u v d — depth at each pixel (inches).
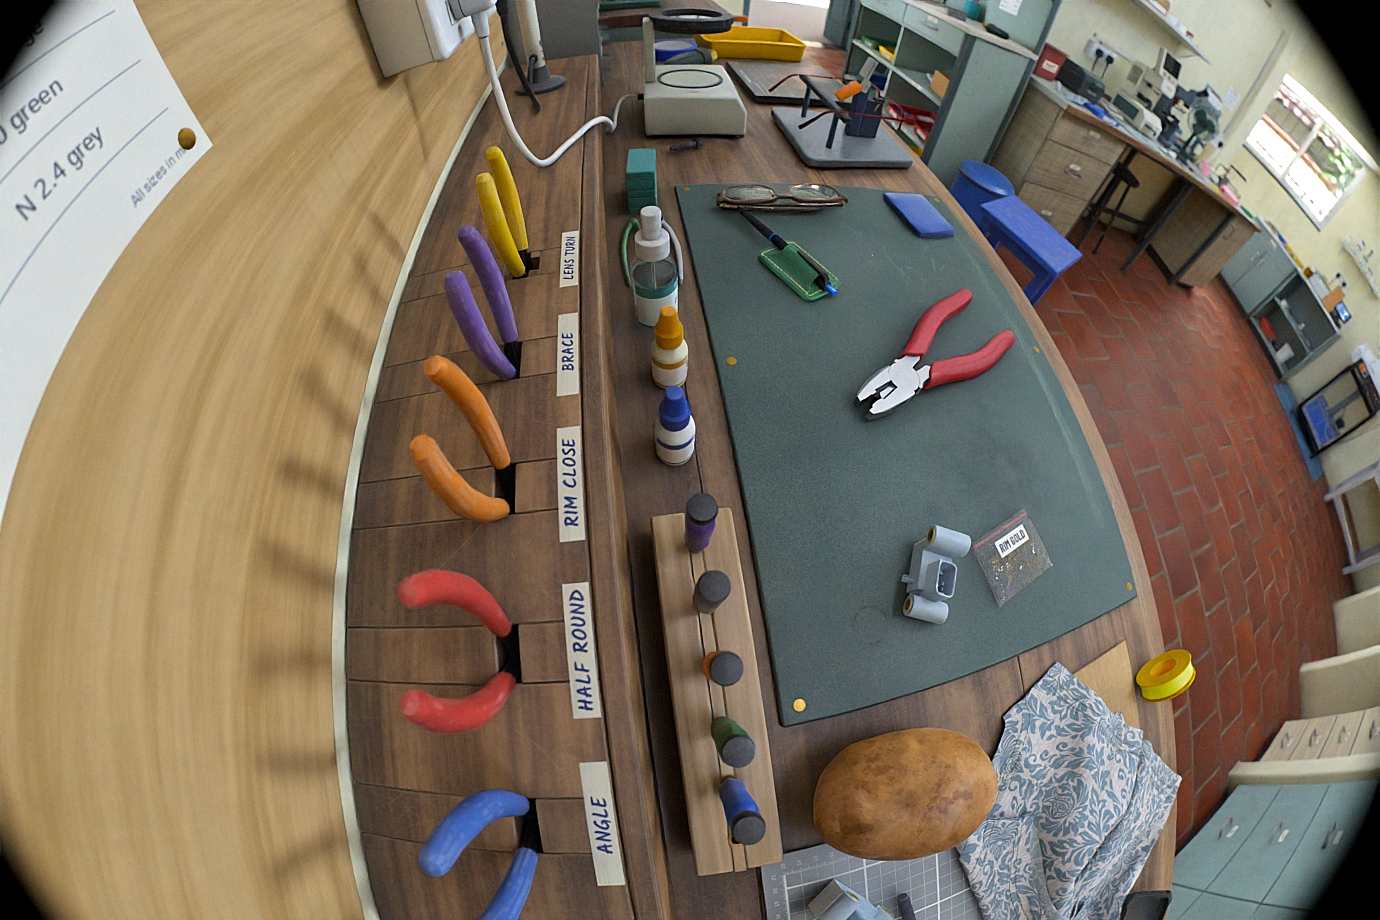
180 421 3.50
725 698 8.16
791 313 13.56
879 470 11.36
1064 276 62.48
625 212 16.07
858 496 11.07
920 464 11.44
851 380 12.53
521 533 7.99
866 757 7.30
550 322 10.03
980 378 12.70
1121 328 57.99
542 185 12.60
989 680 9.16
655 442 11.33
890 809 6.23
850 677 9.26
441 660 7.00
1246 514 41.79
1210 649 33.55
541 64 15.72
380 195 8.39
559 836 5.81
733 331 13.21
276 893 2.77
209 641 3.53
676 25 13.90
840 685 9.20
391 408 9.13
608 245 15.20
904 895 6.60
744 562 10.61
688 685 8.27
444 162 11.98
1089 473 11.30
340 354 7.33
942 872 7.02
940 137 51.22
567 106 15.55
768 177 17.32
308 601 5.76
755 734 7.84
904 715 8.98
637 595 10.30
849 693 9.11
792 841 7.86
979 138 50.22
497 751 6.39
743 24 105.80
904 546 10.51
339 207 6.83
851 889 7.10
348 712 6.45
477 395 6.80
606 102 21.23
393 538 7.90
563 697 6.83
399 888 5.05
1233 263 66.72
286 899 2.87
